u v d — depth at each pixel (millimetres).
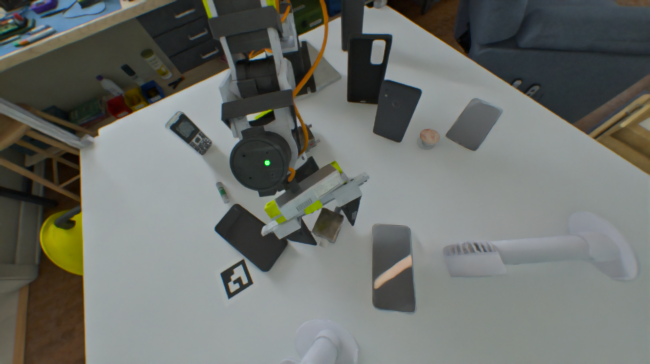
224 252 402
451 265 316
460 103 494
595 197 375
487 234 367
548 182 395
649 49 796
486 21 872
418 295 339
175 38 1098
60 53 1370
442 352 306
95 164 532
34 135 1069
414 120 487
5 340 1126
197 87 624
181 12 1034
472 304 327
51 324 1136
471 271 291
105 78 1583
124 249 426
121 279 400
